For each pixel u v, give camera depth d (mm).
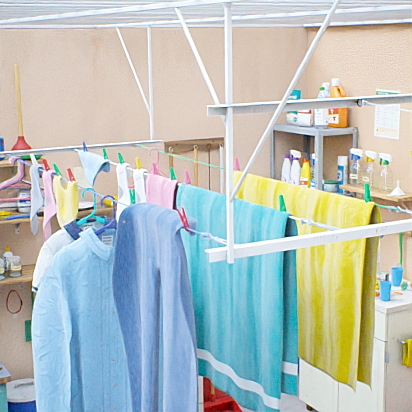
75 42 4762
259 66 5378
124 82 4947
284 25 5417
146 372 2639
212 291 2902
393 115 4865
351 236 2202
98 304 2870
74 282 2817
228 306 2829
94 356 2884
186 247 3030
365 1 2440
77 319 2832
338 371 2841
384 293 4504
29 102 4692
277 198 3081
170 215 2441
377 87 4963
